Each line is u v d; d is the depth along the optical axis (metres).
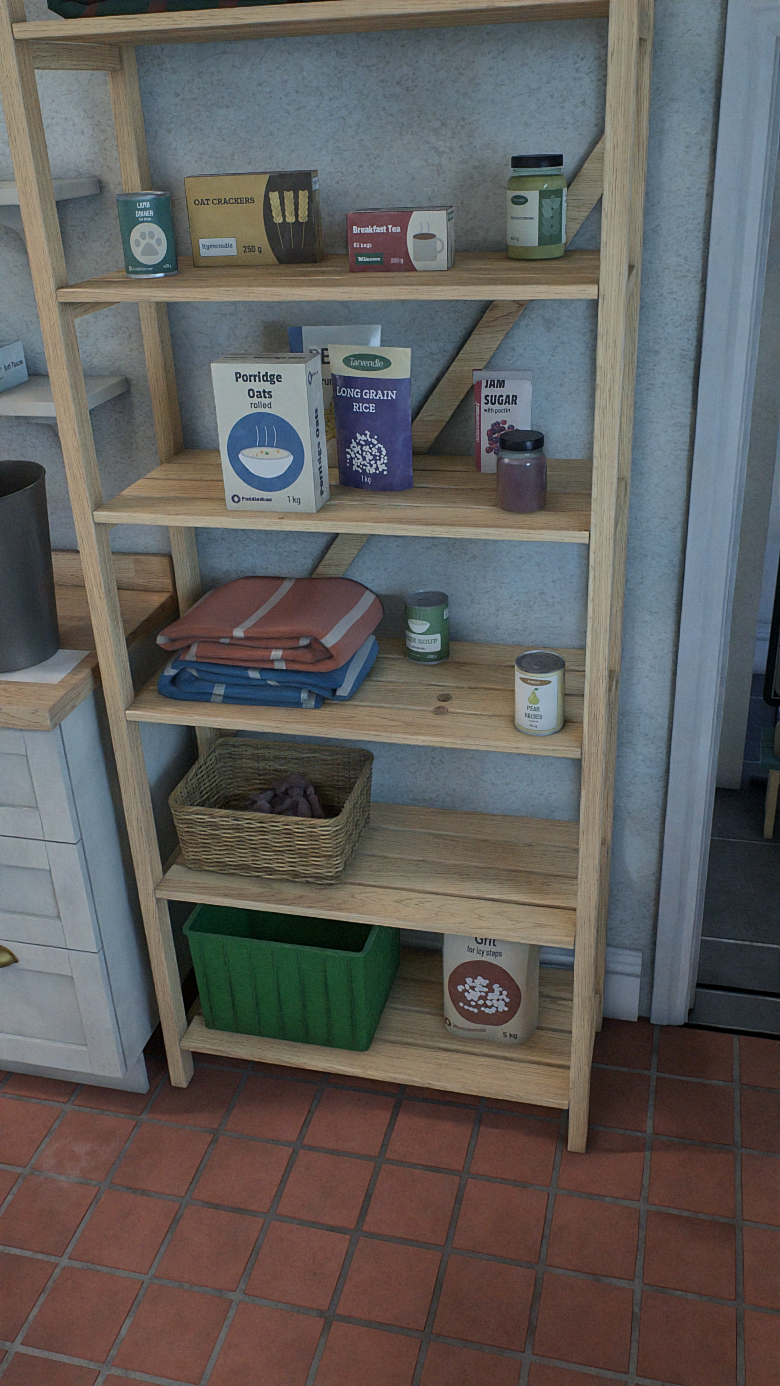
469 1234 1.986
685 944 2.311
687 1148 2.127
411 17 1.435
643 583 2.009
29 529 1.860
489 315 1.849
